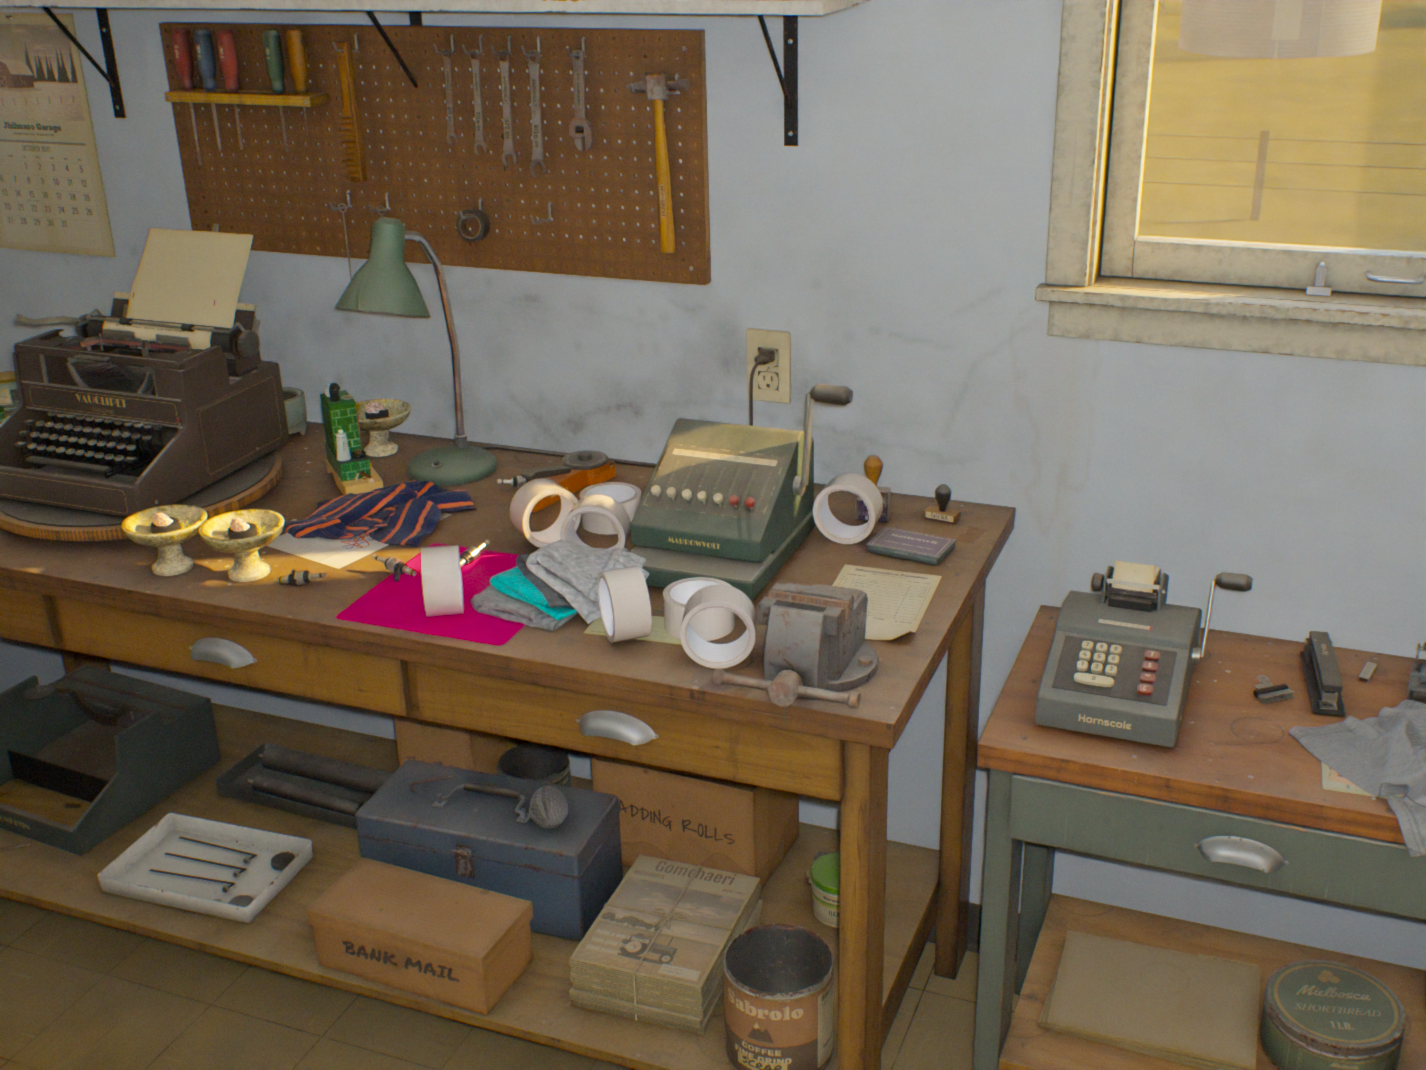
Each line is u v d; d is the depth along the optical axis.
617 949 2.324
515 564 2.231
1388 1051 2.171
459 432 2.599
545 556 2.067
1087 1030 2.293
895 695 1.860
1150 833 2.011
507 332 2.613
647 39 2.297
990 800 2.103
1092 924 2.552
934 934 2.762
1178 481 2.279
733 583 2.088
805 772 1.902
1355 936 2.457
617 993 2.305
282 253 2.724
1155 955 2.445
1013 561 2.428
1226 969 2.410
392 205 2.573
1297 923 2.487
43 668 3.392
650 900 2.432
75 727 3.071
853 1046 2.067
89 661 3.241
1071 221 2.176
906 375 2.375
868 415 2.424
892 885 2.596
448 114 2.436
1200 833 1.984
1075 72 2.097
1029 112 2.156
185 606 2.161
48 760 2.961
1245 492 2.248
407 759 2.732
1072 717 2.059
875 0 2.175
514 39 2.376
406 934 2.333
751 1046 2.162
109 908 2.590
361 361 2.750
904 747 2.637
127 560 2.282
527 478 2.403
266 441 2.538
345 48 2.439
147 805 2.838
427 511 2.379
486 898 2.410
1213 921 2.543
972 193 2.229
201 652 2.186
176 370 2.335
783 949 2.271
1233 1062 2.227
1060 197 2.169
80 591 2.231
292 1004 2.657
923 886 2.592
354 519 2.365
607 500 2.211
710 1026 2.292
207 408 2.392
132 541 2.347
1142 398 2.252
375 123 2.525
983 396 2.341
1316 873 1.945
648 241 2.424
